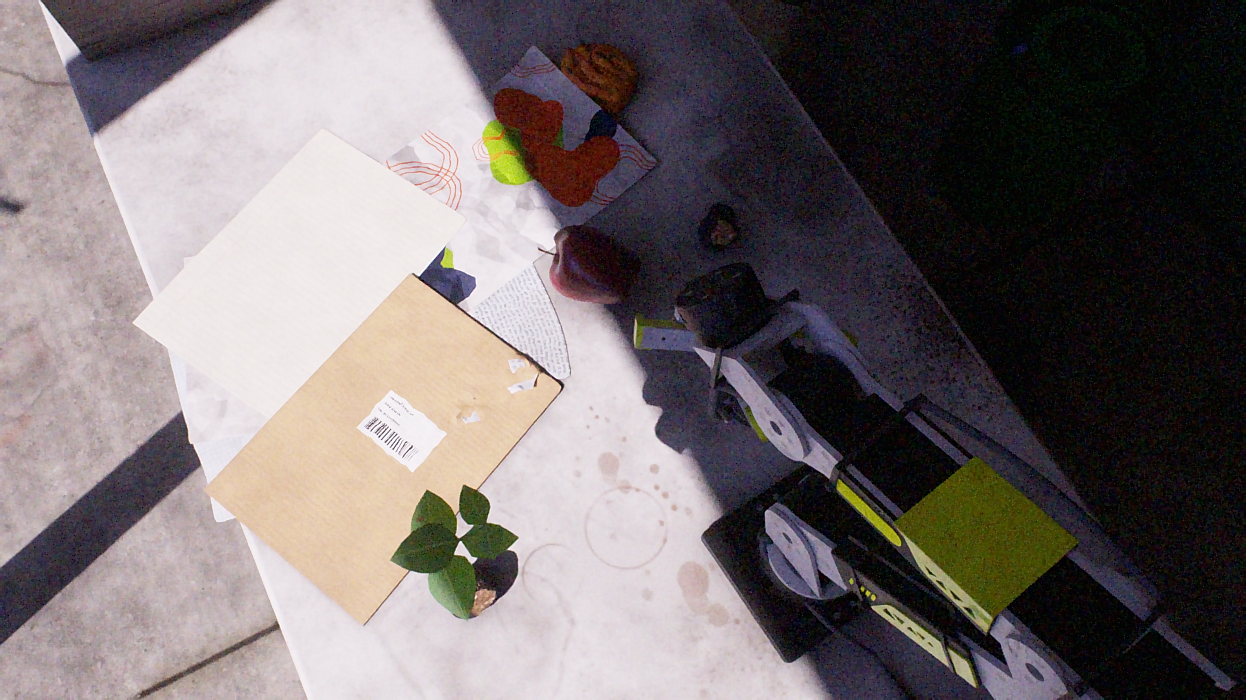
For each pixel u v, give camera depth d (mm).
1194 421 1734
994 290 1824
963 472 541
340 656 825
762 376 651
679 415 915
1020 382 1754
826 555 695
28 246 1808
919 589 610
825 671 830
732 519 862
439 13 1090
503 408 908
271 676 1531
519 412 907
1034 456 909
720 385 638
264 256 965
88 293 1775
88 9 993
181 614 1563
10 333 1741
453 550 577
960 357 945
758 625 843
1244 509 1674
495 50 1072
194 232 976
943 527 524
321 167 1008
